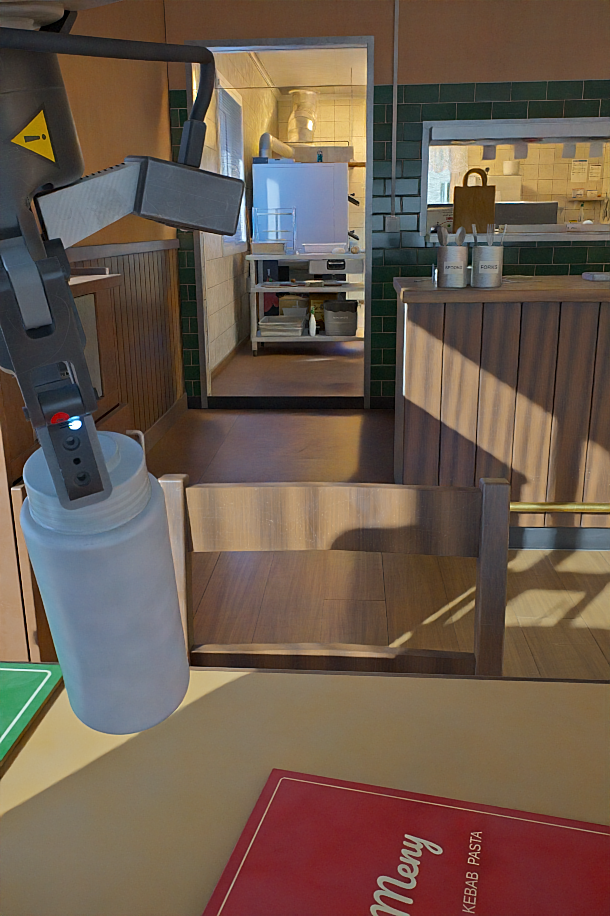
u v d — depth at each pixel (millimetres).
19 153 282
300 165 7885
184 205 324
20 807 563
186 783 585
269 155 7937
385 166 4730
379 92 4623
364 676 720
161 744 629
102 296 1748
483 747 621
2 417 1256
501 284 2796
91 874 504
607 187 10919
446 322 2662
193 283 4986
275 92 10620
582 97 4568
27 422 1352
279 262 8234
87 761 610
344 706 675
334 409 5136
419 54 4560
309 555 2873
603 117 4585
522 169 11160
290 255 6957
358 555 2867
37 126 285
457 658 904
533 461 2773
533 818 539
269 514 900
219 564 2806
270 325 7208
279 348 7707
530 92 4575
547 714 661
